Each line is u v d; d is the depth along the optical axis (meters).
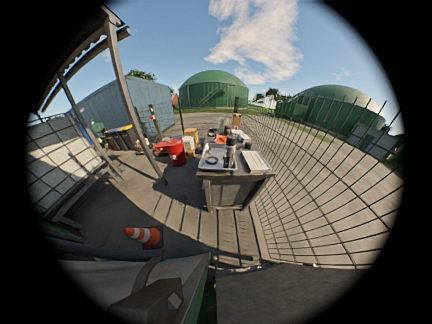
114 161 1.874
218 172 0.546
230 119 6.583
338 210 0.728
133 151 2.372
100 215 0.699
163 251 0.141
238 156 0.699
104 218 0.691
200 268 0.227
